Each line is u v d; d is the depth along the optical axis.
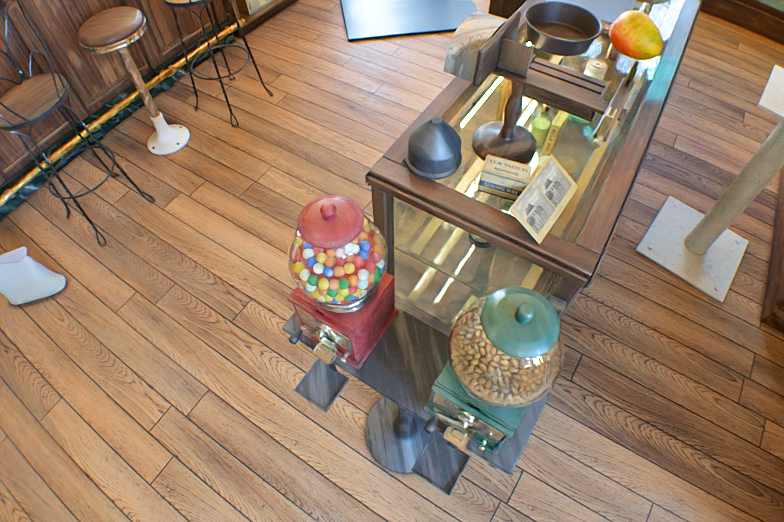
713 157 2.419
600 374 1.762
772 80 1.424
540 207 0.845
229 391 1.762
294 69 2.928
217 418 1.704
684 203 2.235
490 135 0.957
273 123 2.634
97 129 2.400
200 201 2.314
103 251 2.154
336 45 3.072
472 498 1.531
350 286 0.777
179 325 1.926
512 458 0.891
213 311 1.960
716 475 1.523
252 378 1.790
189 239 2.180
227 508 1.525
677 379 1.735
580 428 1.650
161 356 1.848
